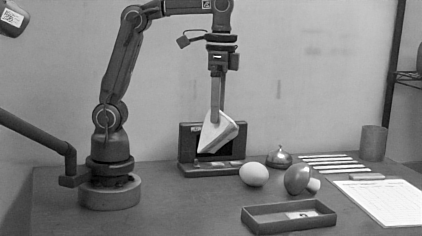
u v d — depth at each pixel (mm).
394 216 1221
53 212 1153
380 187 1403
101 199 1165
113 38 1414
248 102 1587
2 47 1333
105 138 1151
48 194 1248
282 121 1640
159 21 1442
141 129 1502
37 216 1129
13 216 1448
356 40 1652
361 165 1591
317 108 1668
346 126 1720
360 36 1653
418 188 1425
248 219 1130
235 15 1506
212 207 1226
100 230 1081
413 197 1345
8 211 1441
